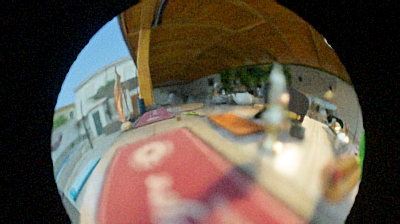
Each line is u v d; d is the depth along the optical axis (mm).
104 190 76
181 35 1144
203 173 115
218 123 255
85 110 3291
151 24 346
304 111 224
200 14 521
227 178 105
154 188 95
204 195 88
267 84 278
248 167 123
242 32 1046
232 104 679
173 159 143
